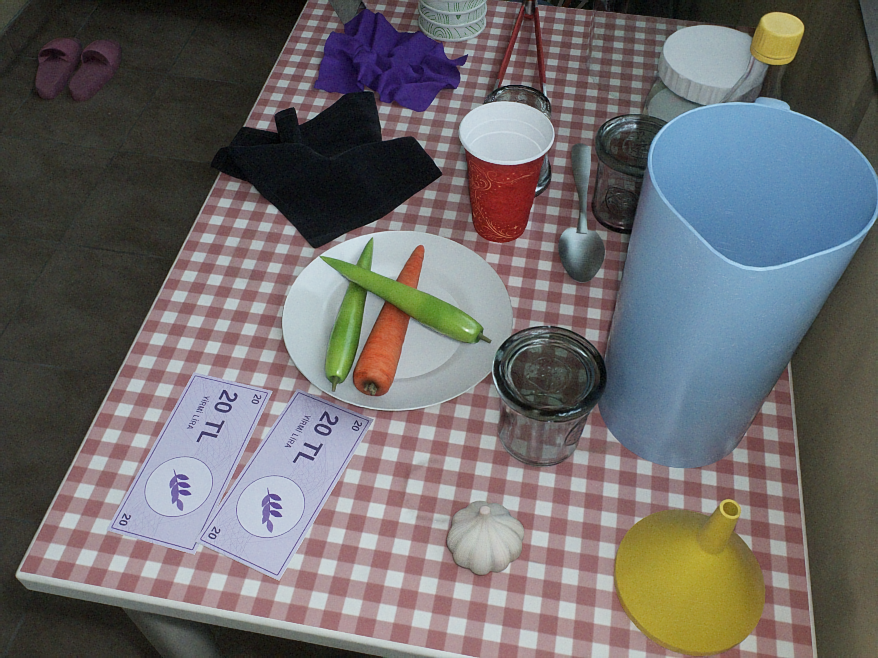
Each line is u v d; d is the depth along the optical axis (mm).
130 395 680
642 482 635
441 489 631
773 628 569
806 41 900
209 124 2048
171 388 684
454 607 576
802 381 751
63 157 1970
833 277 483
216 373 694
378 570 592
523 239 790
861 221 497
